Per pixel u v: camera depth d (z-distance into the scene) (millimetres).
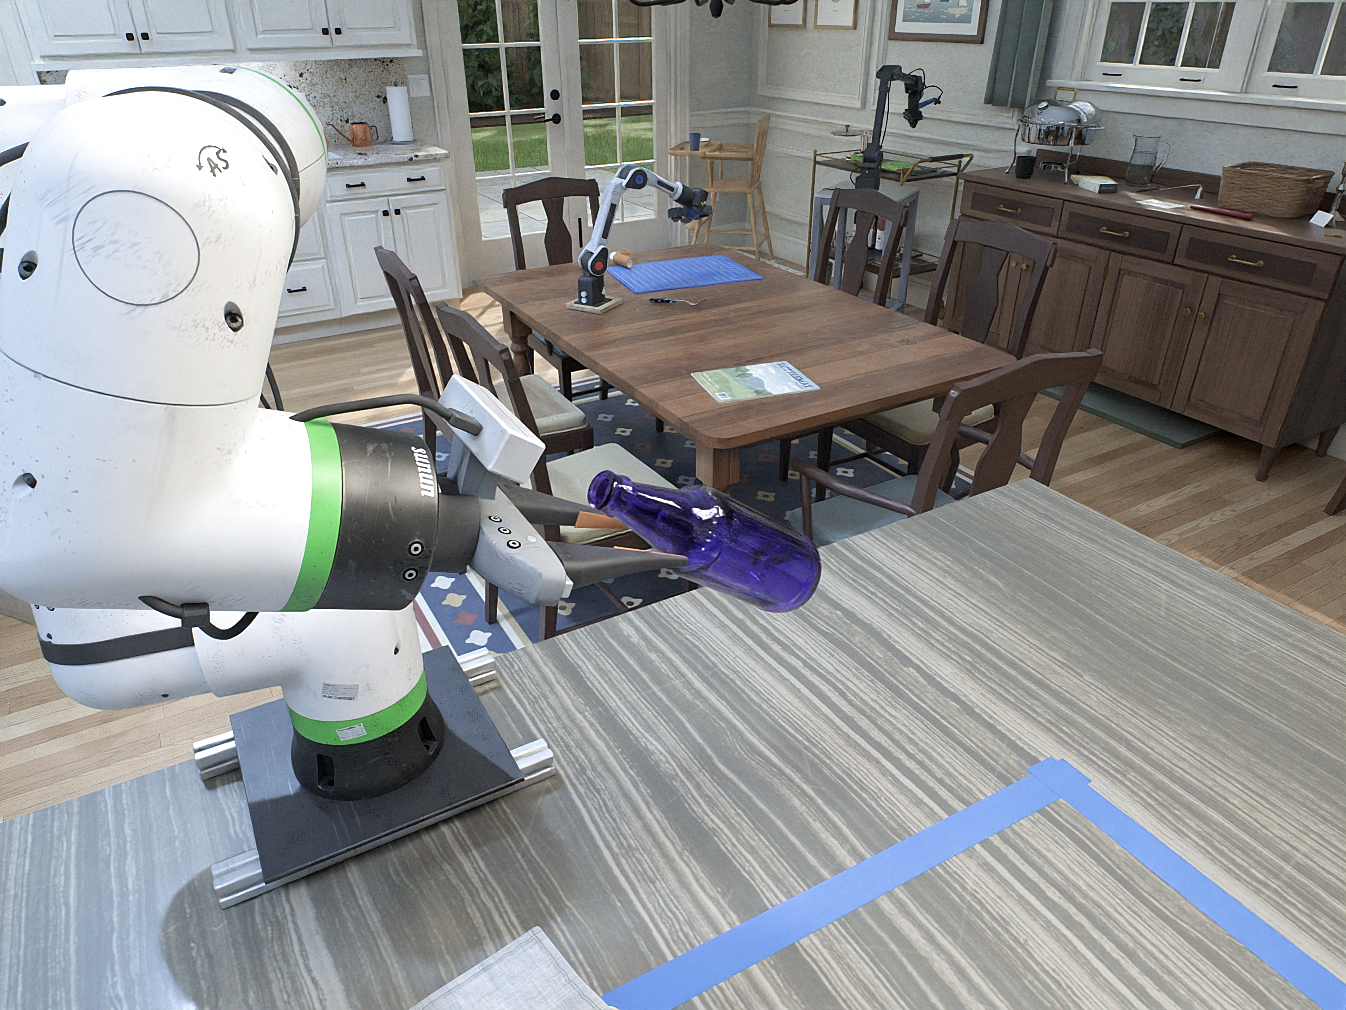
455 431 511
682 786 955
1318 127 3388
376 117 5167
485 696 1081
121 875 864
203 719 2363
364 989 762
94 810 934
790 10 5725
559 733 1025
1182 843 884
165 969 780
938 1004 746
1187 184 3834
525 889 846
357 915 824
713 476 2196
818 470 2126
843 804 931
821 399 2227
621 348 2564
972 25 4590
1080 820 910
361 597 470
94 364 356
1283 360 3240
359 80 5045
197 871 867
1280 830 897
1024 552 1347
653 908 827
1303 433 3399
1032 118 3950
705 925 812
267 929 812
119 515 383
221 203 352
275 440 433
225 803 941
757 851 881
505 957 785
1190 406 3576
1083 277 3844
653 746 1006
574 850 885
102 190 333
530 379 3157
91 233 338
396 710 883
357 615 816
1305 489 3390
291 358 4742
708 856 877
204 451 395
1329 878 848
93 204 335
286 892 846
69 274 343
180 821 920
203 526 405
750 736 1018
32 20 4014
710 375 2361
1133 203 3590
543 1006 746
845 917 817
